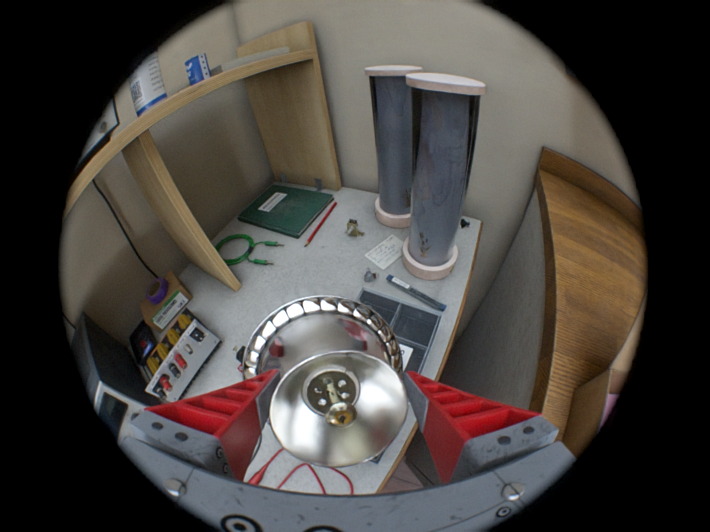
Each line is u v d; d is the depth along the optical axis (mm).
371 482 221
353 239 488
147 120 163
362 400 138
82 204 219
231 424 62
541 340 192
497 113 316
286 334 159
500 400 231
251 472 233
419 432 747
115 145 138
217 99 433
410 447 743
